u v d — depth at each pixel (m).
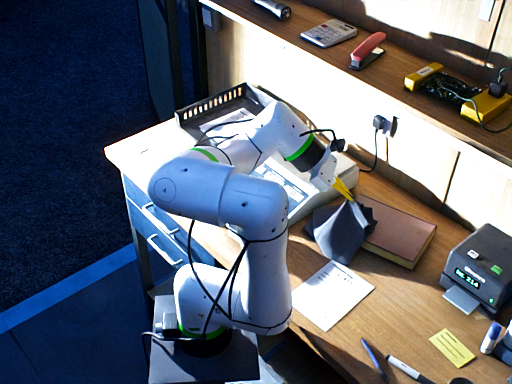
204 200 1.103
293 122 1.500
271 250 1.171
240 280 1.435
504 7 1.381
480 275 1.455
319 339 1.453
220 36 2.347
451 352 1.431
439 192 1.788
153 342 1.590
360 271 1.627
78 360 2.419
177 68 2.663
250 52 2.237
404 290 1.578
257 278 1.257
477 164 1.637
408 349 1.436
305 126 1.529
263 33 1.741
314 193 1.757
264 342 2.322
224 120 2.174
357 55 1.530
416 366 1.400
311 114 2.112
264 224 1.101
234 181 1.111
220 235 1.724
